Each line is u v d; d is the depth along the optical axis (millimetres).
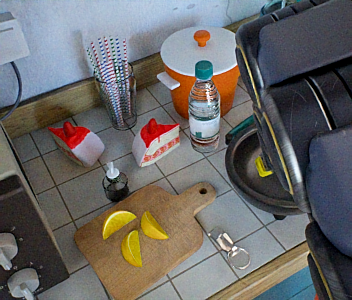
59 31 894
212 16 1074
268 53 177
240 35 198
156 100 1048
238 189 749
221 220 802
